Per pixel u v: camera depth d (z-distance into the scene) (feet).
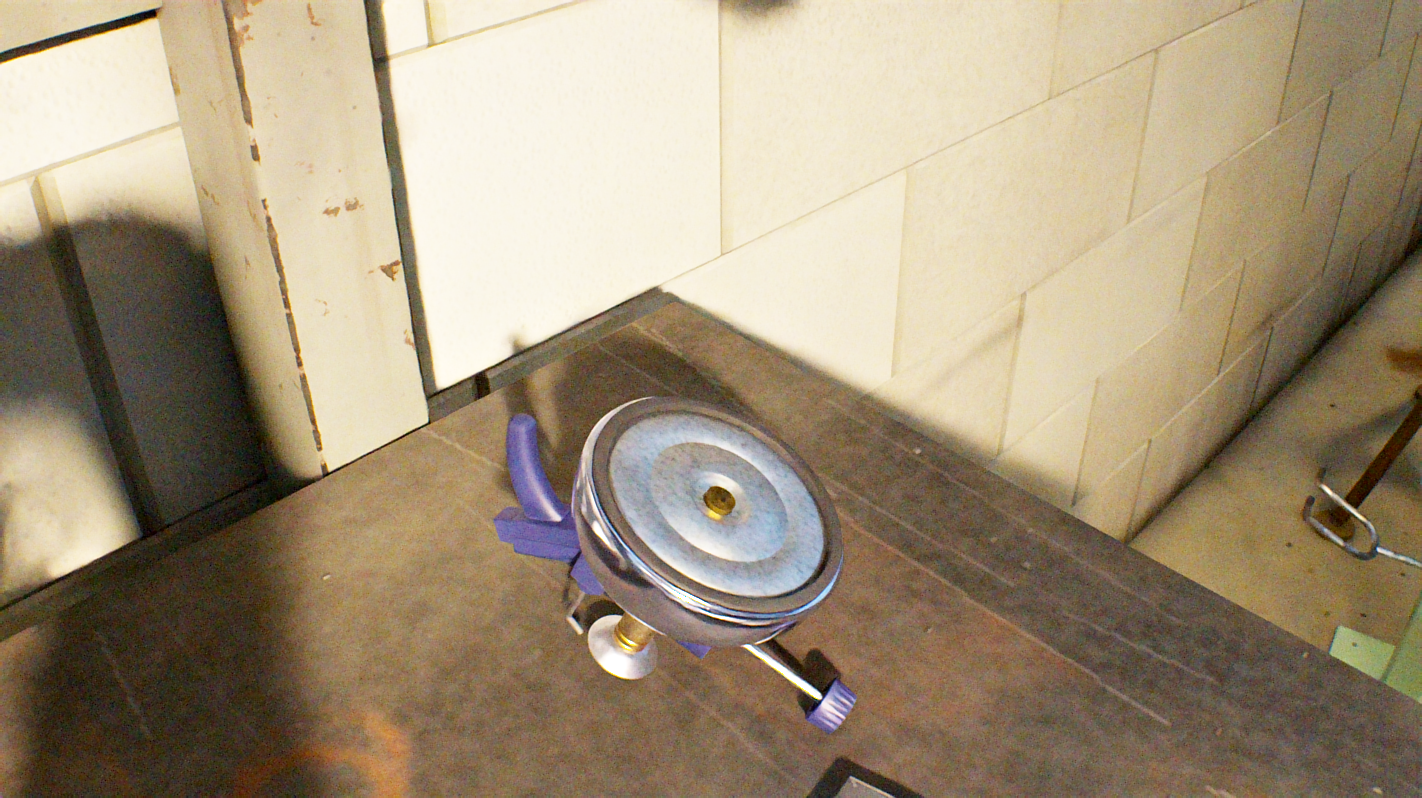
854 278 3.177
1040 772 1.338
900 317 3.431
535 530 1.408
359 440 1.822
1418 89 6.803
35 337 1.683
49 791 1.278
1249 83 4.707
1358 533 5.878
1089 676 1.457
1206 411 5.940
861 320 3.279
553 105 2.239
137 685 1.417
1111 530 5.560
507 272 2.314
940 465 1.802
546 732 1.384
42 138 1.583
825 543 1.350
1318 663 1.464
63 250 1.678
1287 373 6.880
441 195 2.134
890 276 3.299
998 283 3.767
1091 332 4.466
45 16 1.445
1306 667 1.459
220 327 1.909
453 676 1.452
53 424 1.753
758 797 1.312
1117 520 5.567
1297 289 6.355
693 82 2.478
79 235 1.679
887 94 2.969
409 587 1.577
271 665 1.456
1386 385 6.966
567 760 1.351
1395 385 6.966
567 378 1.981
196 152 1.670
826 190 2.940
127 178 1.702
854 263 3.150
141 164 1.710
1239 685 1.439
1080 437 4.792
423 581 1.587
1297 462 6.362
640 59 2.350
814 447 1.836
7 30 1.417
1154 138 4.223
